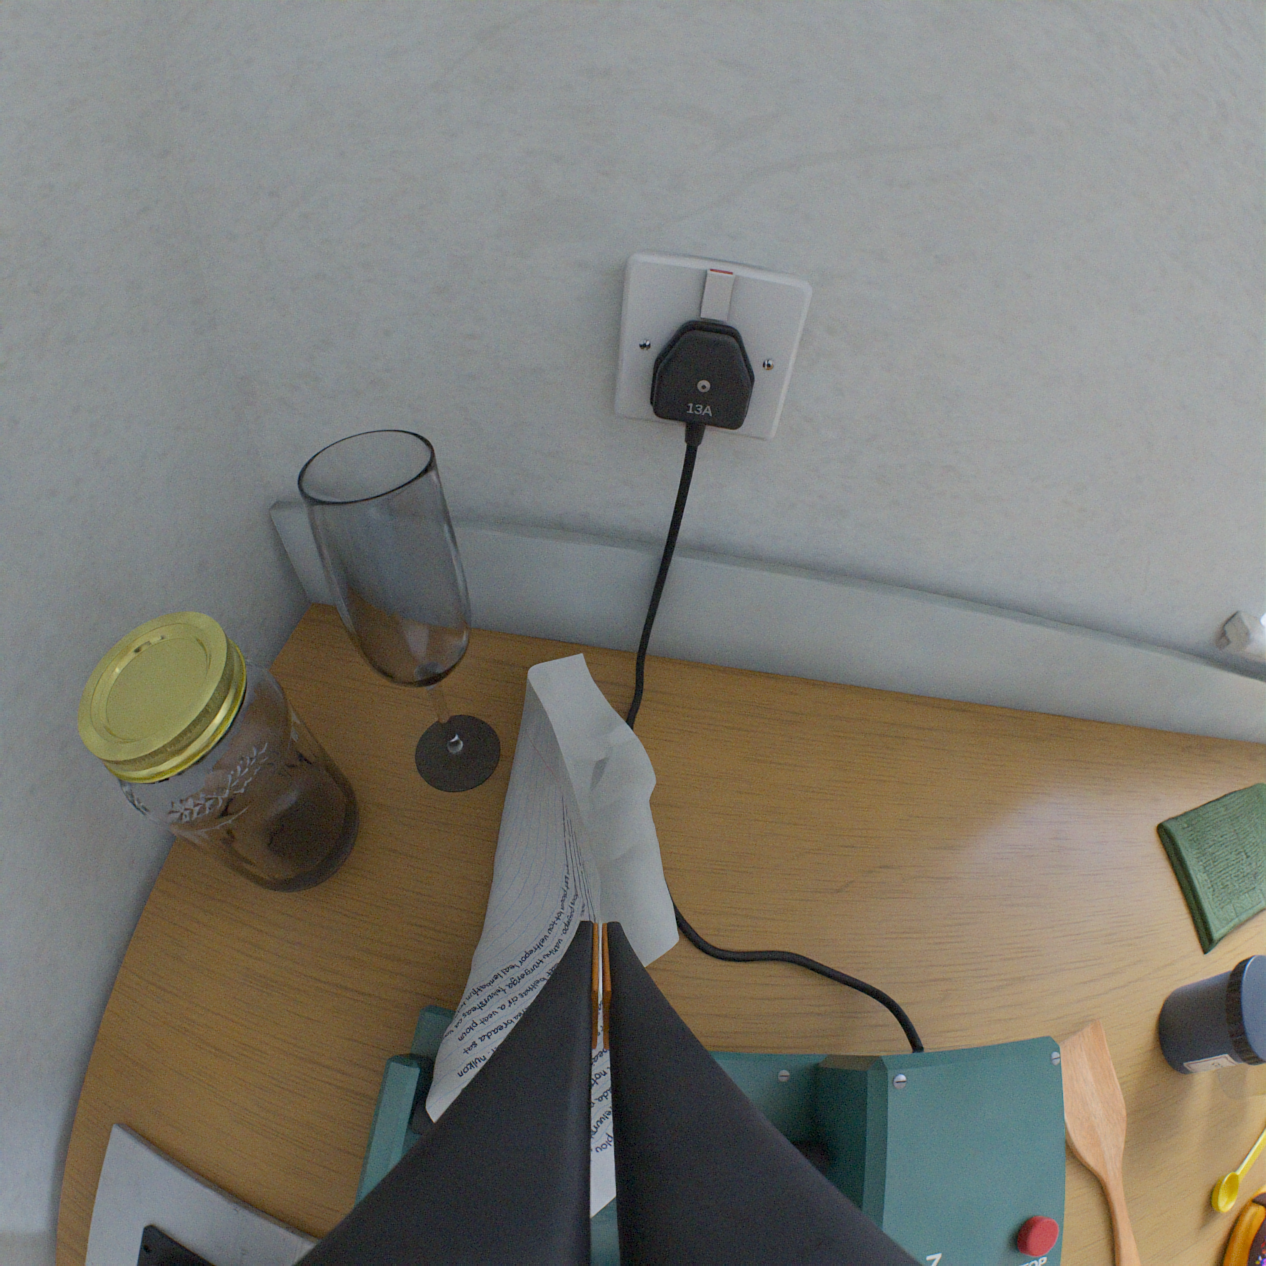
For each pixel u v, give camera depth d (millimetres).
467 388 287
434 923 262
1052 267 182
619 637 392
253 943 235
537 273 233
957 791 343
